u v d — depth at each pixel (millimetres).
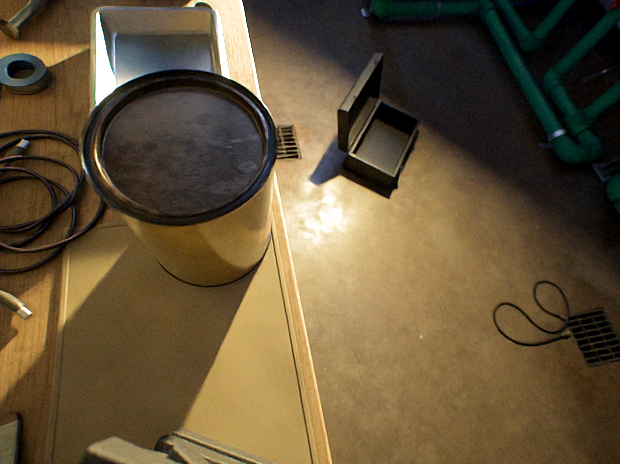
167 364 316
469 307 1321
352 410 1125
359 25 1890
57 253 339
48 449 282
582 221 1554
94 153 220
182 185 226
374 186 1485
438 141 1632
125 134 236
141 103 248
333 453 1070
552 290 1399
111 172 223
